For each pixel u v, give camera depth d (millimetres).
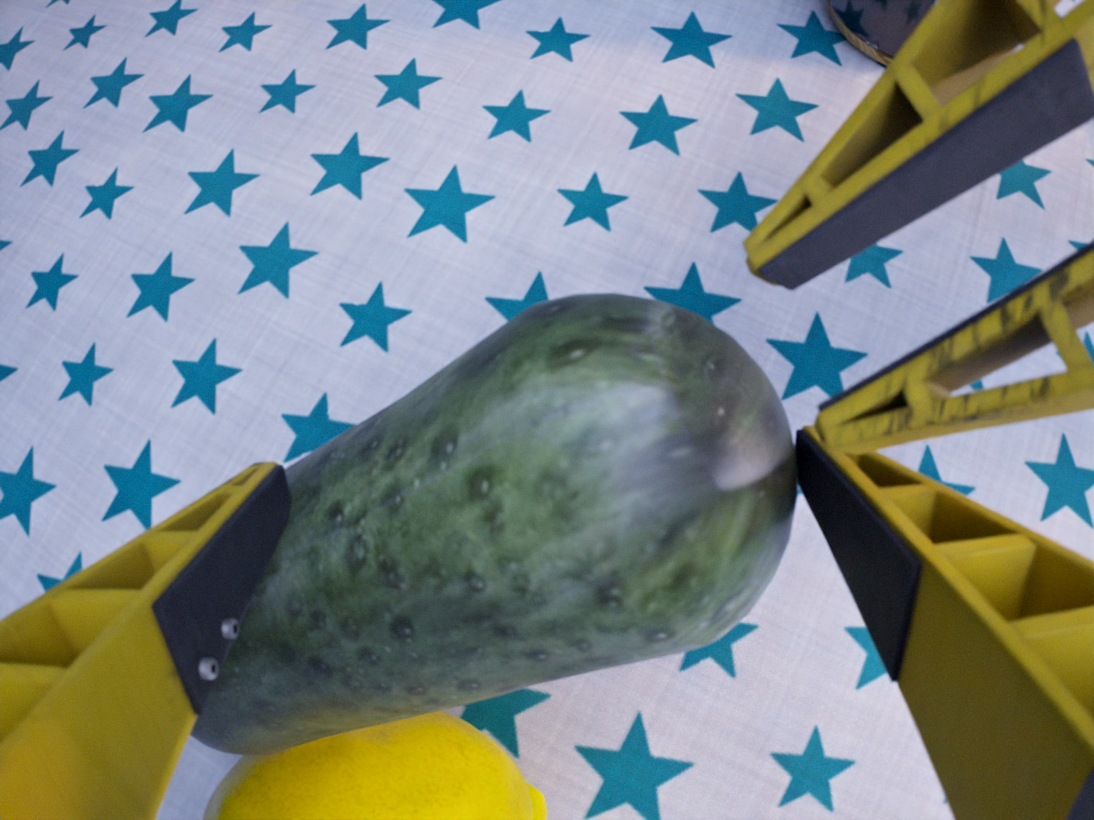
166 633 78
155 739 73
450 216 293
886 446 79
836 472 96
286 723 129
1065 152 284
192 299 290
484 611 98
